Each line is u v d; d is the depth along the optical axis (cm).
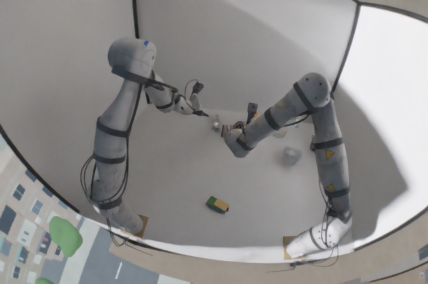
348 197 35.3
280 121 43.6
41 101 37.5
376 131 56.8
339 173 34.1
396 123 43.4
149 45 31.1
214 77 110.3
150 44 31.4
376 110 57.1
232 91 116.0
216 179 83.6
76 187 60.2
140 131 106.3
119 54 29.2
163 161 89.7
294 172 88.4
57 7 29.2
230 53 97.0
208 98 122.7
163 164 88.2
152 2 76.3
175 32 90.5
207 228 64.7
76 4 37.6
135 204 69.3
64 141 52.5
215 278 98.4
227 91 116.5
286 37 83.7
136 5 77.1
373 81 58.2
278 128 45.7
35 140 36.5
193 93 77.6
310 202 74.1
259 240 61.1
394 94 43.9
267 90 111.2
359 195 62.2
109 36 67.4
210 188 79.6
